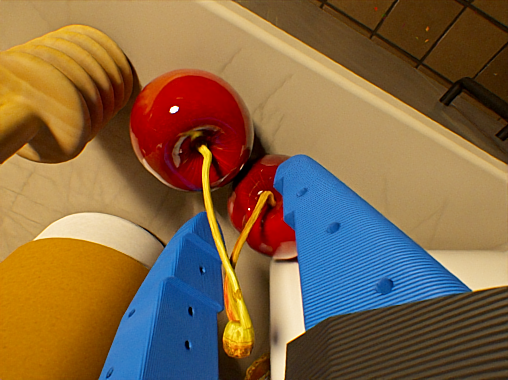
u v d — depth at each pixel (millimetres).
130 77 77
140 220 106
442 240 101
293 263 81
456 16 873
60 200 104
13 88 56
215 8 70
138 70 79
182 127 60
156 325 53
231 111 64
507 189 90
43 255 82
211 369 57
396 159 87
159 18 72
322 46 367
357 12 884
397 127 82
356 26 903
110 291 80
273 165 73
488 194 91
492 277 74
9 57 54
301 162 55
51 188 101
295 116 82
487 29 885
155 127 60
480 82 962
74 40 67
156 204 102
